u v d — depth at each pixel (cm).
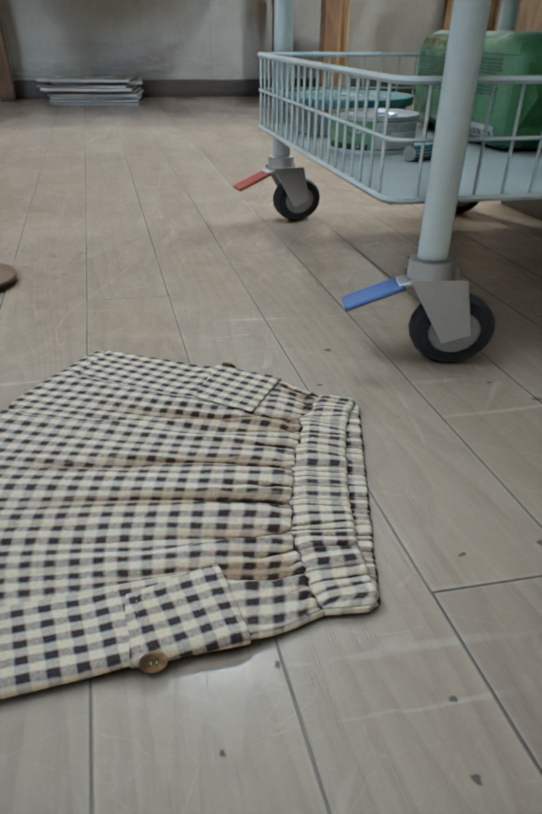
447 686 27.4
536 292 68.2
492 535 35.6
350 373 52.0
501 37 63.0
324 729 25.7
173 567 32.3
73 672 27.0
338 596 30.6
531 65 60.5
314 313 62.7
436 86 74.8
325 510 36.0
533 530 36.0
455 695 27.1
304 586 31.4
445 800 23.4
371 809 23.1
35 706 26.5
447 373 52.1
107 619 29.2
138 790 23.6
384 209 98.3
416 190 47.6
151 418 44.4
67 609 29.8
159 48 236.3
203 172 121.7
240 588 31.0
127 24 230.3
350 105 70.5
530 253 79.8
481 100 66.1
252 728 25.7
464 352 52.8
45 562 32.4
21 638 28.4
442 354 52.9
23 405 45.8
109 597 30.3
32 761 24.5
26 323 60.1
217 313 62.5
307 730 25.7
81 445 41.4
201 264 75.2
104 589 30.8
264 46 242.6
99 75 237.4
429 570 33.3
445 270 48.5
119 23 229.7
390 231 87.9
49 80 212.1
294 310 63.3
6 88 225.2
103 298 65.7
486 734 25.6
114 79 213.5
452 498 38.3
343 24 194.5
